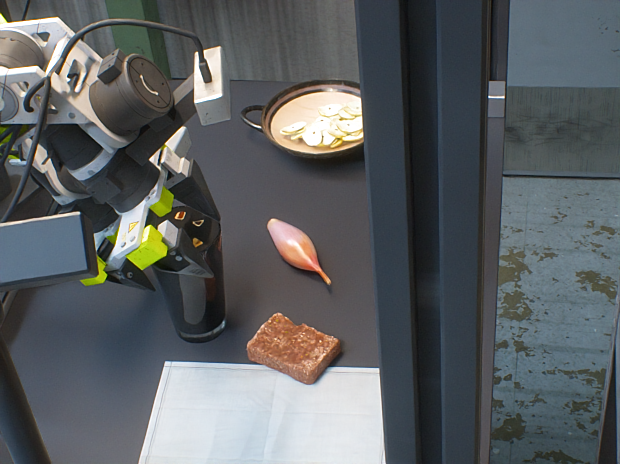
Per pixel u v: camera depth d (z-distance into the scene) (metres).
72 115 0.954
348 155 1.615
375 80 0.371
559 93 2.678
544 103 2.703
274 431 1.267
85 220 0.519
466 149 0.385
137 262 1.004
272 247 1.488
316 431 1.263
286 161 1.616
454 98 0.371
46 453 0.617
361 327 1.372
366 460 1.228
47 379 1.353
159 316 1.414
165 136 1.011
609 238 2.684
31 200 1.527
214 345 1.371
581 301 2.545
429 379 0.480
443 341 0.450
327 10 2.914
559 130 2.749
